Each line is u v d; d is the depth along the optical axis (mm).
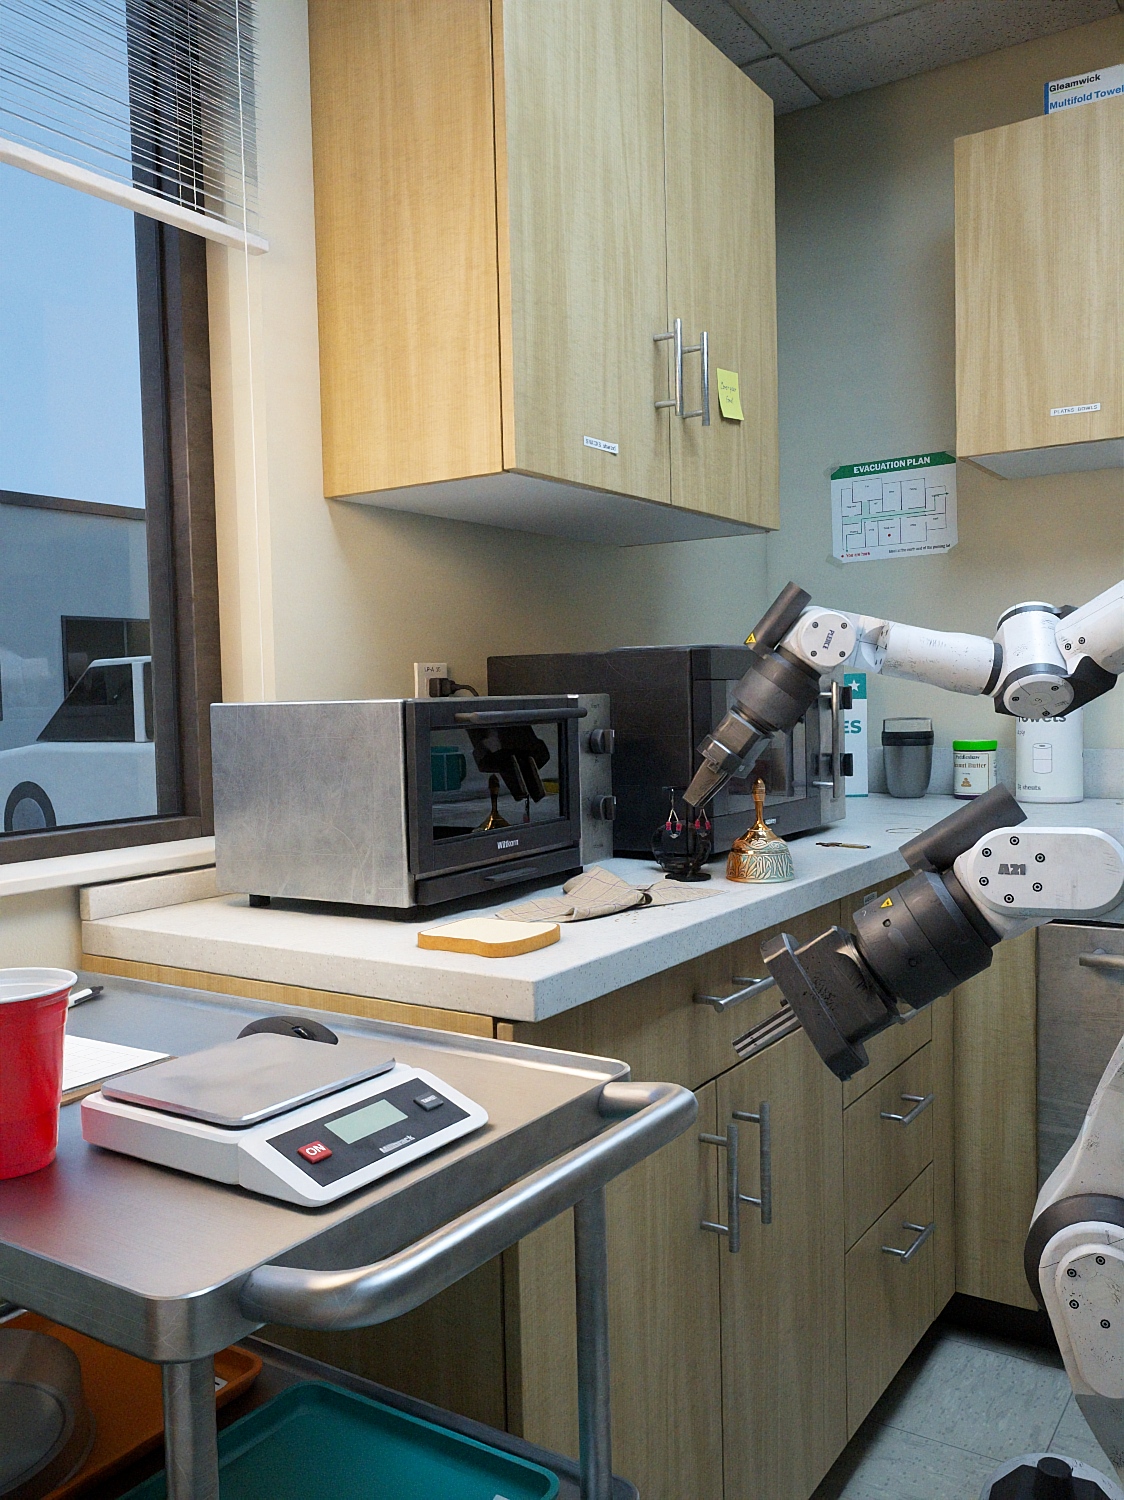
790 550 2868
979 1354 2128
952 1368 2086
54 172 1302
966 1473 1808
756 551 2854
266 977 1210
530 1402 1074
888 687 2758
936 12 2398
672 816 1713
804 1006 974
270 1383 1123
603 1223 916
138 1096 798
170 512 1643
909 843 982
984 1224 2110
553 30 1577
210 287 1647
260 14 1591
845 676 2647
